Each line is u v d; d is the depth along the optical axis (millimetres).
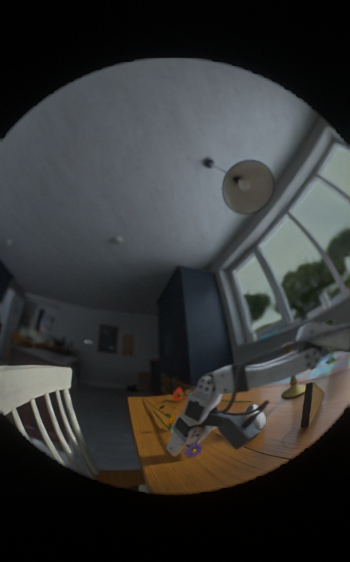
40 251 1569
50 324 4591
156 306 3526
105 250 1765
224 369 134
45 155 544
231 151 793
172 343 1712
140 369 3122
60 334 2777
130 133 653
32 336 1360
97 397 1614
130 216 1371
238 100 340
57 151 575
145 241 1697
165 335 1918
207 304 1646
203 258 2028
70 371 286
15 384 57
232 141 708
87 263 1957
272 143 615
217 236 1671
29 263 1748
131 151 796
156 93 353
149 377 2998
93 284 2498
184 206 1313
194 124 614
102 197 1129
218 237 1685
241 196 615
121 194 1140
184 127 641
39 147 435
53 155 589
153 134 687
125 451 390
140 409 304
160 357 2101
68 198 1036
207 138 717
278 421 103
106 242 1646
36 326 2916
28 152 400
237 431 67
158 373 2157
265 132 543
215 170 972
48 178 762
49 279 2259
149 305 3453
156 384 2166
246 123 524
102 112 420
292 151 598
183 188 1142
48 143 457
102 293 2830
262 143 650
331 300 554
